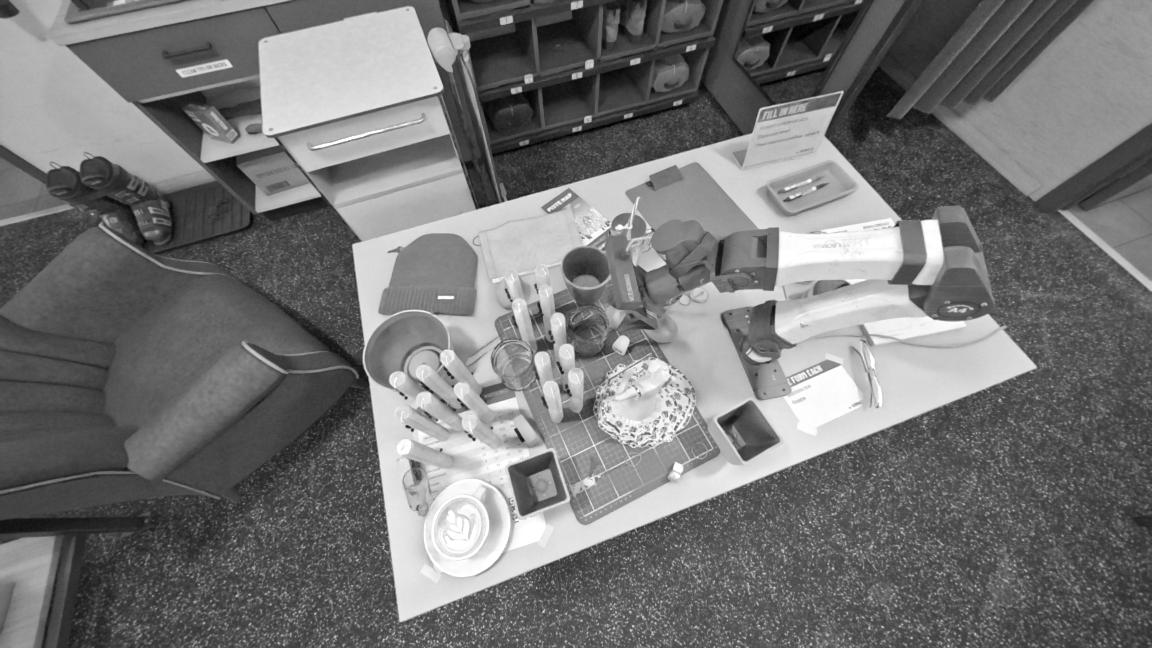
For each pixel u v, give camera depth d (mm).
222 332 1276
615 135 2184
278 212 1943
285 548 1342
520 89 1807
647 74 2019
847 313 593
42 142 1721
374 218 1317
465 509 657
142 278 1305
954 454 1423
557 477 710
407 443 574
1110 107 1608
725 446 685
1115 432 1443
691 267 578
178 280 1402
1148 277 1718
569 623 1234
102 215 1826
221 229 1946
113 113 1716
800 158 1072
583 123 2096
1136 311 1650
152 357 1235
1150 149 1549
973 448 1430
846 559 1290
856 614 1227
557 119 2077
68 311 1185
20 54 1473
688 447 749
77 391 1152
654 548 1317
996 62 1656
